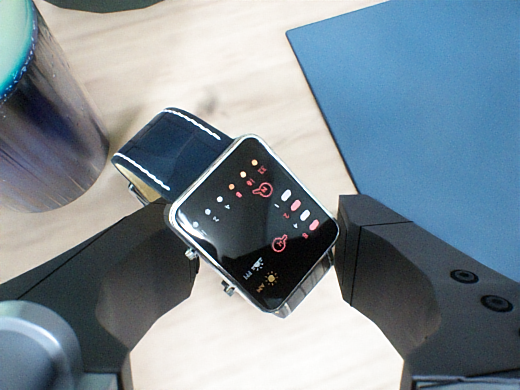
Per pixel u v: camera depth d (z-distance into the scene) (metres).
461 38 0.212
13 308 0.063
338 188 0.191
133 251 0.106
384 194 0.188
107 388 0.067
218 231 0.115
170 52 0.206
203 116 0.197
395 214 0.125
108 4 0.203
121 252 0.105
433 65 0.207
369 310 0.121
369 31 0.210
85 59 0.203
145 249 0.112
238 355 0.170
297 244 0.122
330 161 0.194
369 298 0.121
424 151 0.194
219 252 0.115
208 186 0.114
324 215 0.125
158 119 0.135
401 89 0.202
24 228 0.180
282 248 0.121
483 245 0.184
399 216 0.124
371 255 0.117
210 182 0.114
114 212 0.184
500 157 0.195
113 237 0.112
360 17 0.212
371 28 0.211
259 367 0.169
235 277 0.116
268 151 0.119
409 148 0.194
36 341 0.063
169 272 0.122
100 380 0.068
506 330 0.078
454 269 0.097
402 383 0.073
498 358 0.072
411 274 0.101
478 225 0.186
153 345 0.170
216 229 0.114
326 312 0.176
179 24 0.210
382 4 0.215
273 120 0.198
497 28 0.214
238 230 0.116
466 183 0.191
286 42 0.210
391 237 0.112
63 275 0.095
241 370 0.169
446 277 0.094
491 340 0.076
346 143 0.194
